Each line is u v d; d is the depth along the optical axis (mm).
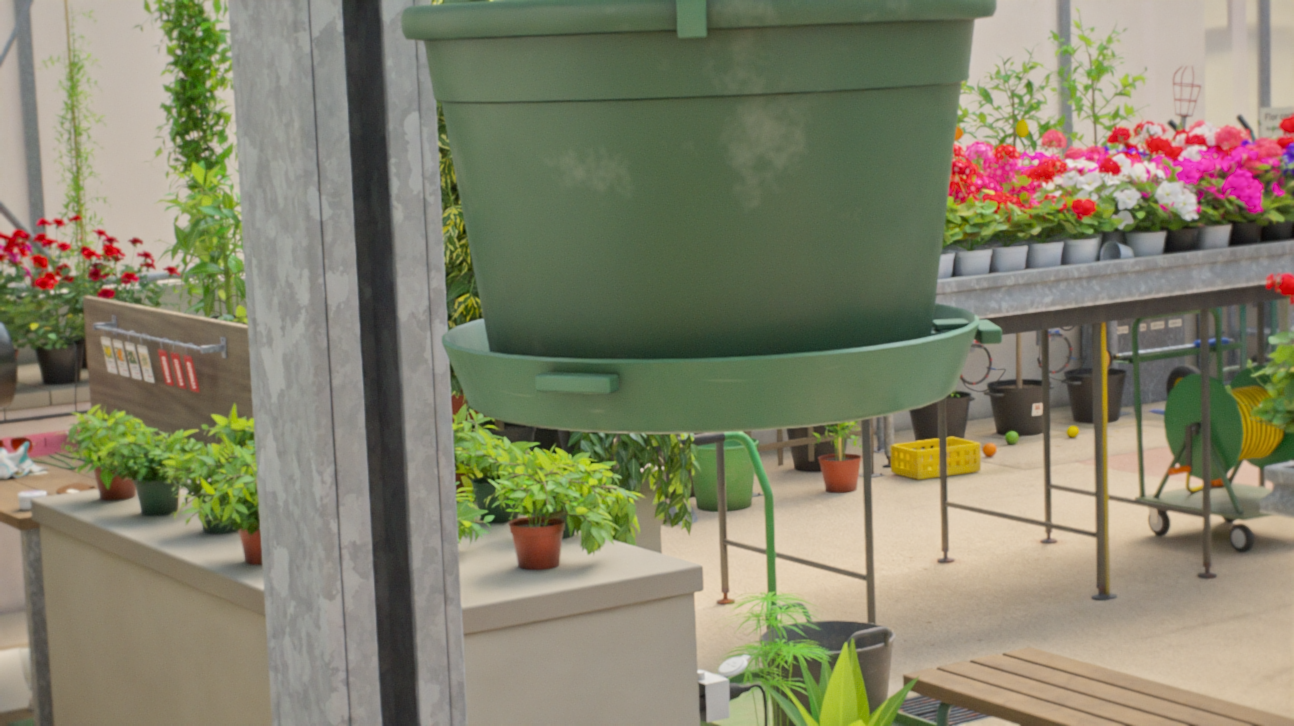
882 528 9191
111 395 6816
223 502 4716
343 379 980
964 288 7453
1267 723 4930
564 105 715
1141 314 7873
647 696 4566
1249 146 8259
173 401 6449
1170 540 8785
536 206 731
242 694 4692
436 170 994
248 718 4680
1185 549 8629
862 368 724
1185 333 12236
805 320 727
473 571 4611
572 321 734
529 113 723
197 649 4855
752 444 6480
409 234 990
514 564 4657
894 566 8545
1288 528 8906
